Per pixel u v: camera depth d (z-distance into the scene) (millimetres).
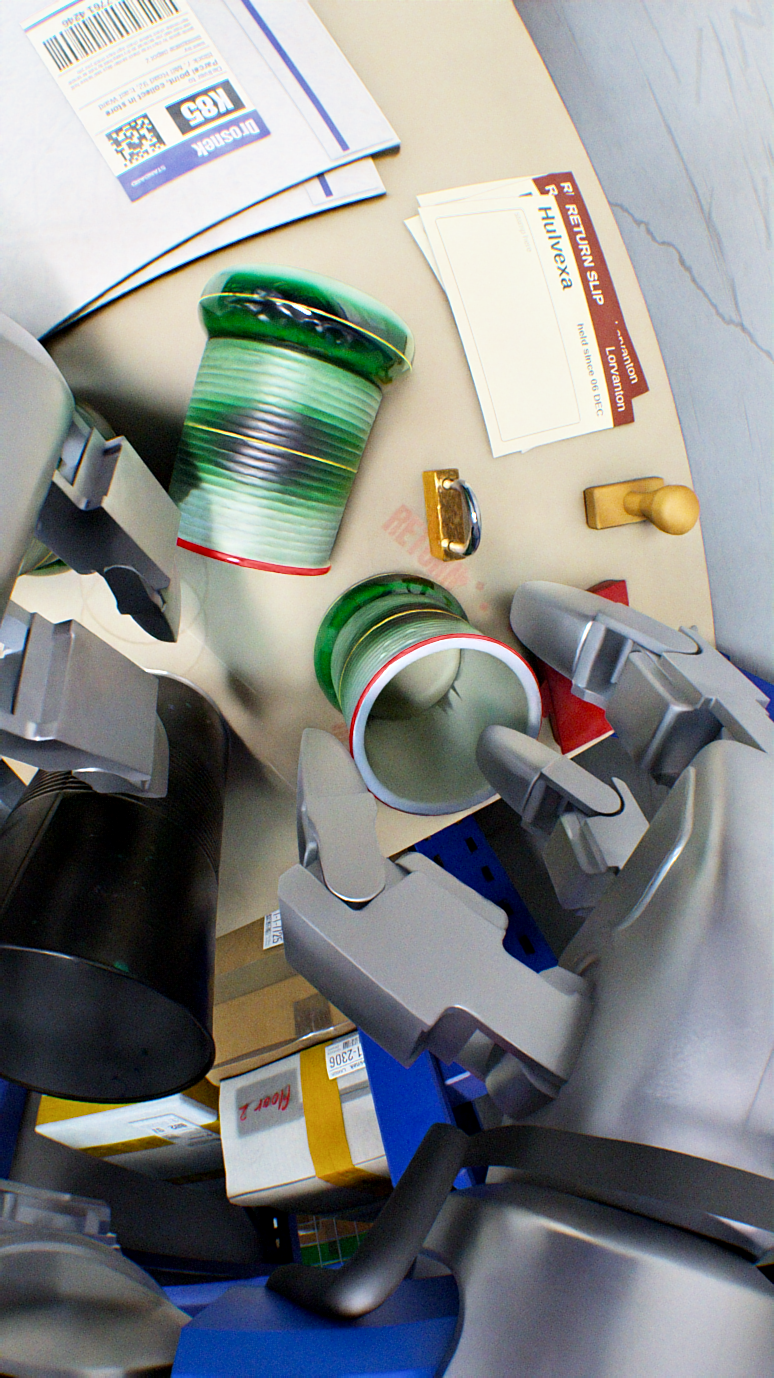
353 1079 431
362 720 191
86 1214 101
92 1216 102
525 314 223
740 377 276
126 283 175
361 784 109
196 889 170
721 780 70
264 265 133
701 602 340
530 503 280
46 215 143
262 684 297
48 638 89
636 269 293
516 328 227
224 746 281
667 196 220
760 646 414
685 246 240
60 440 81
